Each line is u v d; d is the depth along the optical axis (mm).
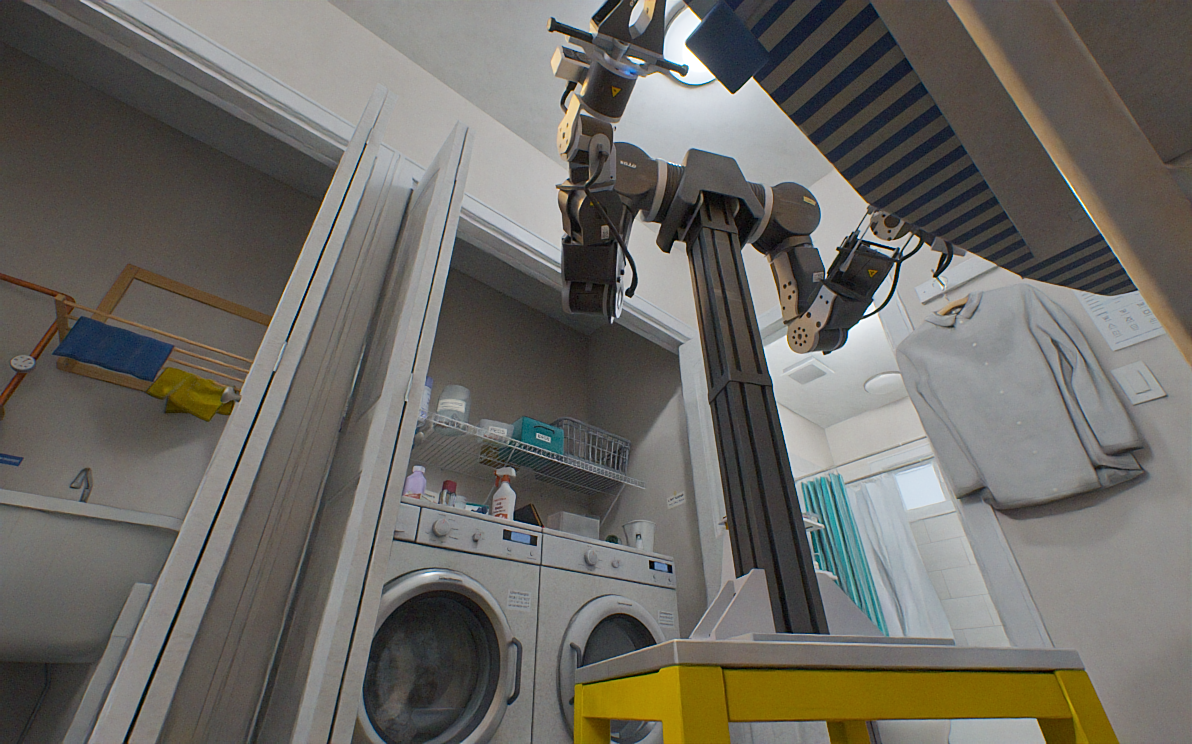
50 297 1824
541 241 2169
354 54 1932
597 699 508
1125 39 390
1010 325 1685
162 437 1861
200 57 1496
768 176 2620
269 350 994
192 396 1833
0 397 1593
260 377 962
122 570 1239
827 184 2585
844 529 3619
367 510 937
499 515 1862
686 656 345
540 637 1641
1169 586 1267
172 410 1793
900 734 2635
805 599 510
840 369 4121
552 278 2265
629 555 2028
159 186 2228
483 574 1607
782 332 2583
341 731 776
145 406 1867
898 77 426
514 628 1597
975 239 574
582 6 1981
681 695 331
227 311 2182
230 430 894
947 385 1759
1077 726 391
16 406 1650
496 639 1507
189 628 752
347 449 1206
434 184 1582
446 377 2773
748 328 710
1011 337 1676
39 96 2075
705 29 367
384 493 984
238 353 2147
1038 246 565
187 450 1892
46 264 1857
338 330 1395
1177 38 390
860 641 422
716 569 2004
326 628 856
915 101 443
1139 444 1347
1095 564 1381
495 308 3236
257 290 2311
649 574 2054
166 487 1808
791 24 393
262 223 2464
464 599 1502
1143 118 443
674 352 2723
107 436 1763
